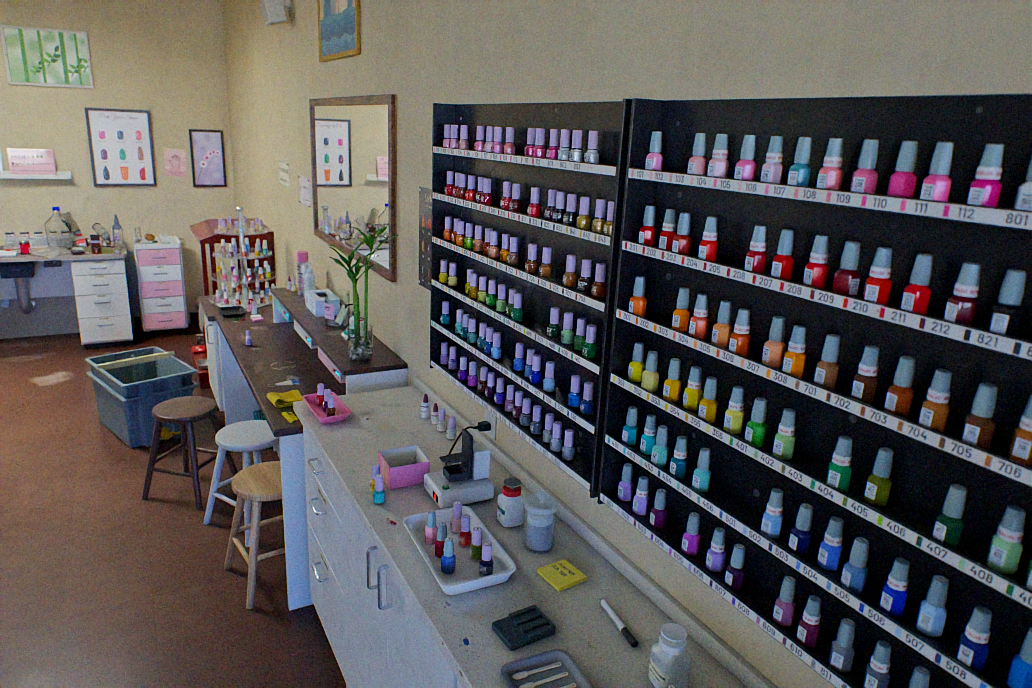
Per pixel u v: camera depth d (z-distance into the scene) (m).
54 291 5.735
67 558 2.999
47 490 3.525
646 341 1.411
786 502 1.138
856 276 0.952
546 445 1.717
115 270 5.535
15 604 2.708
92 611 2.689
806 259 1.060
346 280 3.343
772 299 1.123
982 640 0.838
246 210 5.825
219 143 6.154
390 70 2.552
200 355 5.235
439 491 1.765
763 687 1.208
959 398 0.881
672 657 1.206
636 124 1.282
